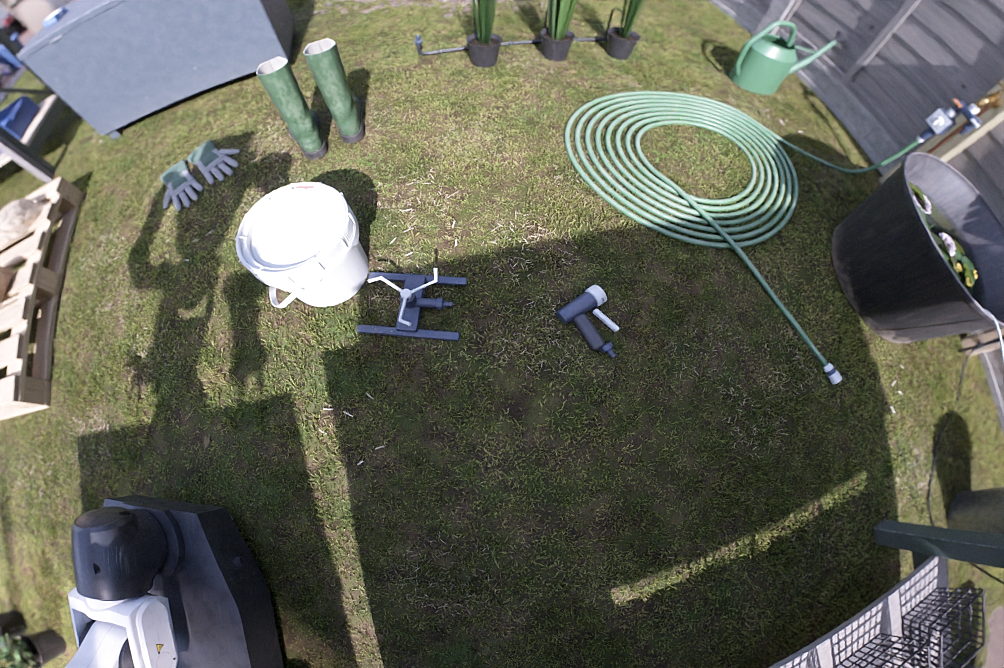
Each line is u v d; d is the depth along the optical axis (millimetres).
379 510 784
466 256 969
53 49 684
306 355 892
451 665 663
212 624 539
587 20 1372
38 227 917
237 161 1097
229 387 864
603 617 696
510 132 1107
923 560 546
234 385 868
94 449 800
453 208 1015
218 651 519
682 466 808
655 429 836
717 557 734
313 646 669
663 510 777
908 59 780
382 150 1087
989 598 567
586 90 1183
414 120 1129
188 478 791
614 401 855
